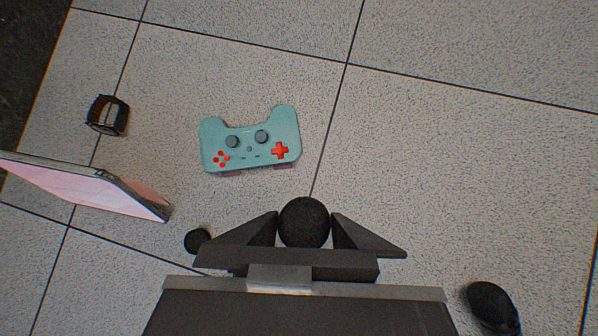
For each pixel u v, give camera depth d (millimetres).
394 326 65
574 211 299
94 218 372
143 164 373
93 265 364
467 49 336
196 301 71
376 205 327
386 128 337
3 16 347
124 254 360
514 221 306
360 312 68
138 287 352
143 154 375
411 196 323
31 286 372
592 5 324
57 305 363
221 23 385
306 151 346
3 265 381
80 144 390
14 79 376
